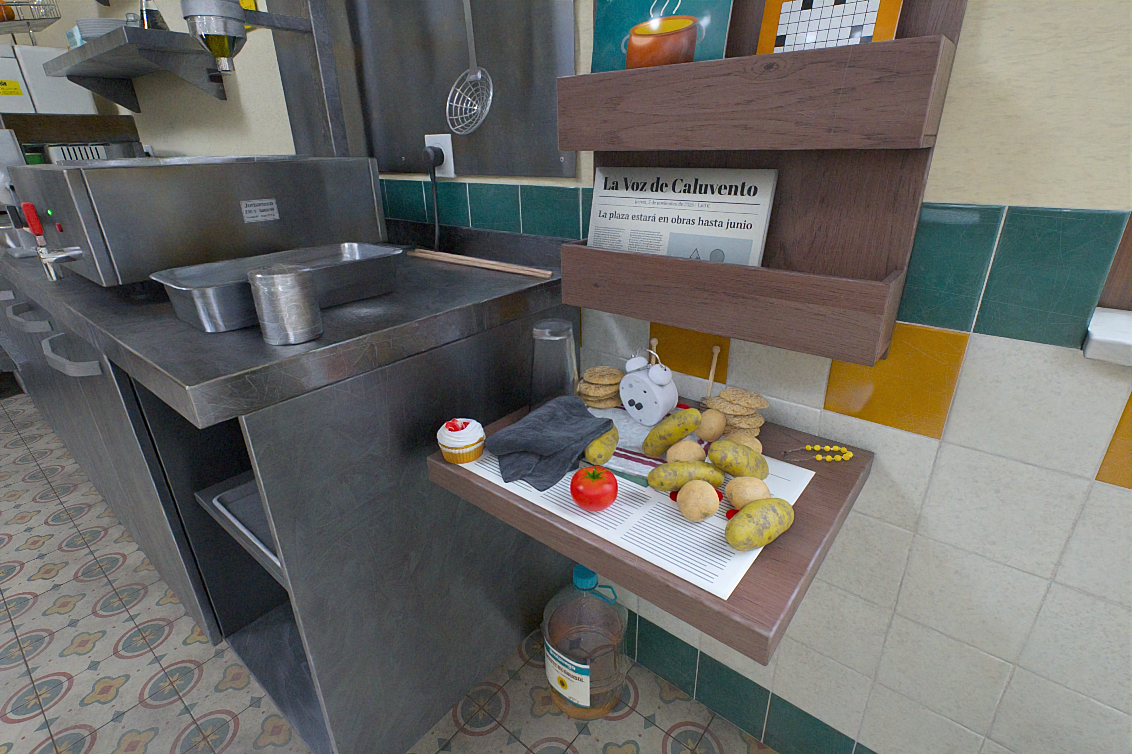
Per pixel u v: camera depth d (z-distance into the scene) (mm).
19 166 967
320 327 691
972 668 785
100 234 812
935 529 757
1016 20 555
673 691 1203
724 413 820
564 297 917
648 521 639
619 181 858
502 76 978
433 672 952
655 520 641
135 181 828
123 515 1444
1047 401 634
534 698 1194
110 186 807
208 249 924
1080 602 675
